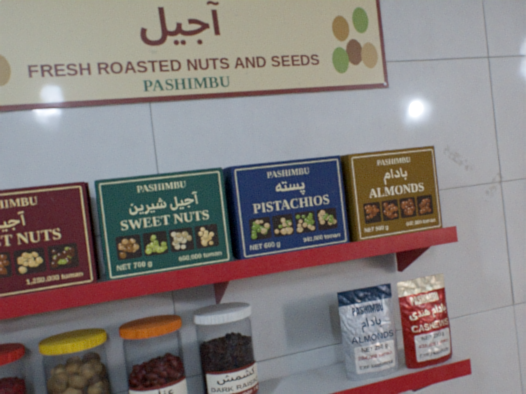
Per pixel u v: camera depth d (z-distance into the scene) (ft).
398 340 4.929
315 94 4.698
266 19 4.543
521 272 5.368
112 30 4.155
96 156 4.130
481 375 5.208
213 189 3.841
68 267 3.547
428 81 5.057
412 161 4.362
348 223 4.291
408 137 4.983
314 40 4.678
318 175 4.100
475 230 5.207
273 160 4.572
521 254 5.370
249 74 4.492
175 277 3.683
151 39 4.246
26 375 3.962
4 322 3.920
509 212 5.330
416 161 4.375
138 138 4.229
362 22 4.824
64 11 4.048
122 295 3.573
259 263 3.870
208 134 4.400
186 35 4.332
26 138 3.978
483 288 5.230
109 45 4.147
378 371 4.276
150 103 4.261
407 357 4.401
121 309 4.176
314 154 4.689
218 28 4.414
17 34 3.946
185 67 4.327
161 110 4.284
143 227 3.695
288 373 4.595
